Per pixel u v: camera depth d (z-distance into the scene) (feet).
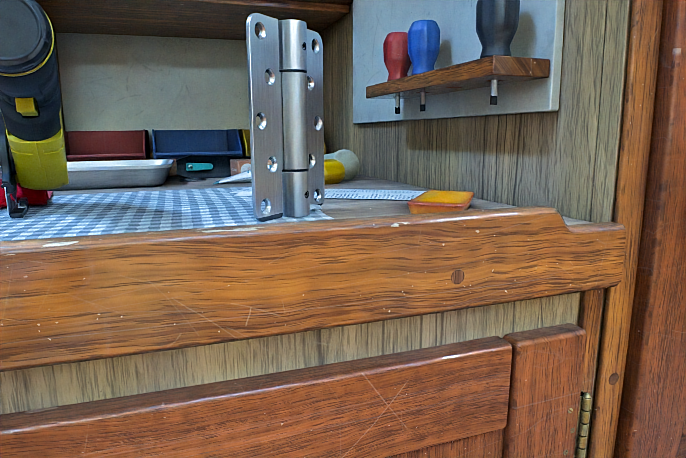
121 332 0.726
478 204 1.428
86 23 2.663
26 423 0.723
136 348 0.738
